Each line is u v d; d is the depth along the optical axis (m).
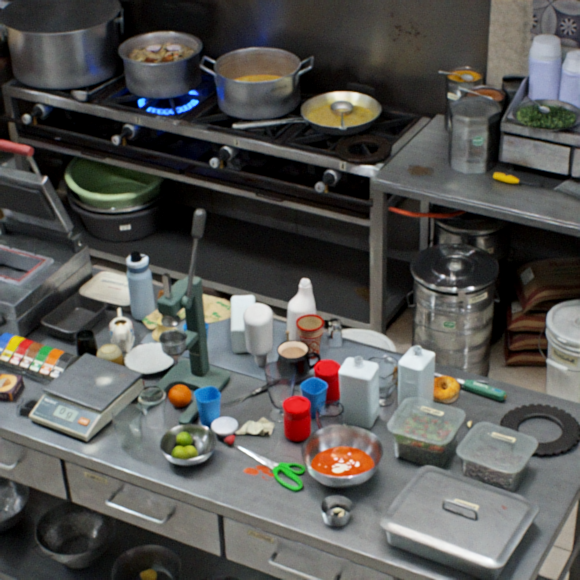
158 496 3.441
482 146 4.747
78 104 5.422
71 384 3.641
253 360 3.824
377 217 4.894
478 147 4.749
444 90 5.201
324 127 5.064
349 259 5.737
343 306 5.441
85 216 5.847
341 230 5.839
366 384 3.461
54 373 3.726
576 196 4.656
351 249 5.805
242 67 5.430
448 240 5.089
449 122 4.806
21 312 3.883
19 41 5.434
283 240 5.881
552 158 4.688
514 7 4.843
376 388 3.519
